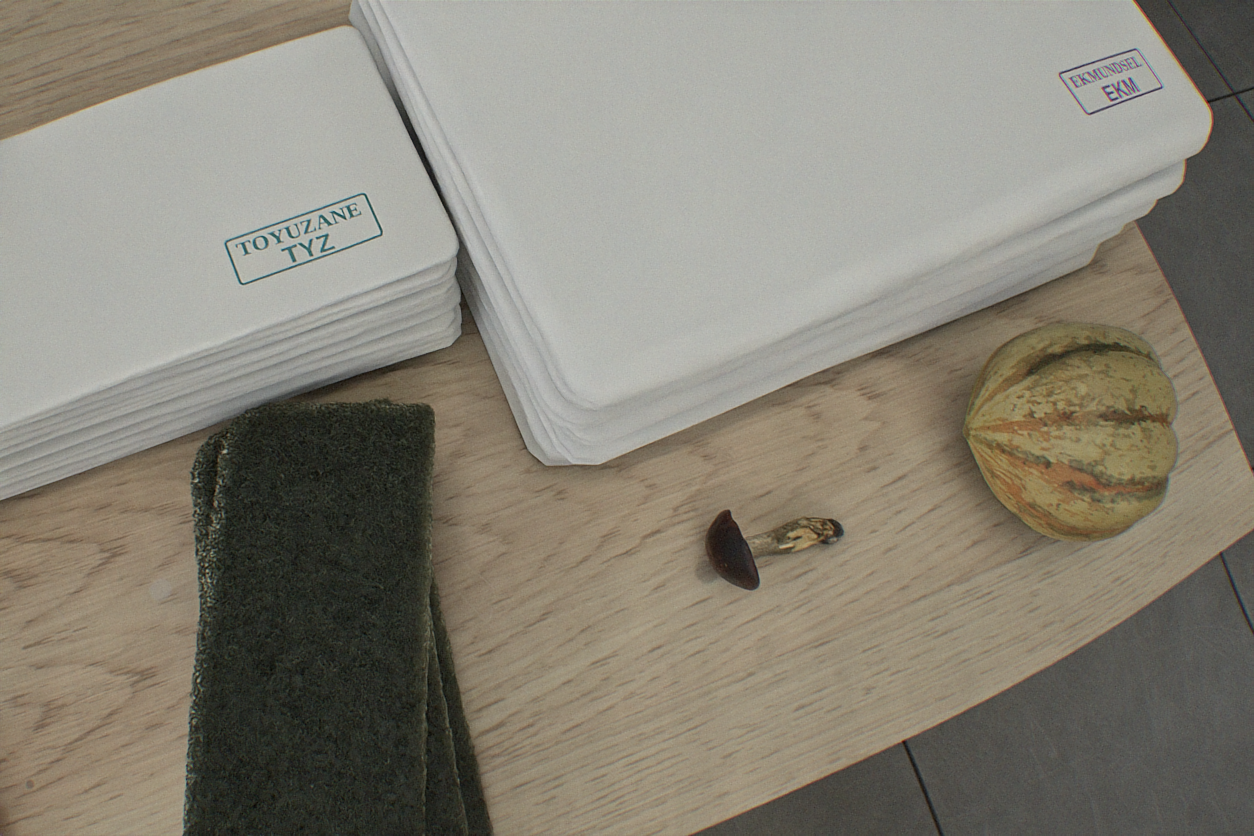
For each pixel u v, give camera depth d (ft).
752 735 1.279
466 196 1.132
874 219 1.069
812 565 1.362
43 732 1.259
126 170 1.232
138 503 1.374
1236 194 4.584
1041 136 1.115
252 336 1.180
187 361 1.186
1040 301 1.520
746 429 1.433
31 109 1.611
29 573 1.335
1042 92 1.139
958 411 1.450
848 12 1.170
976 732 3.623
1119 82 1.153
